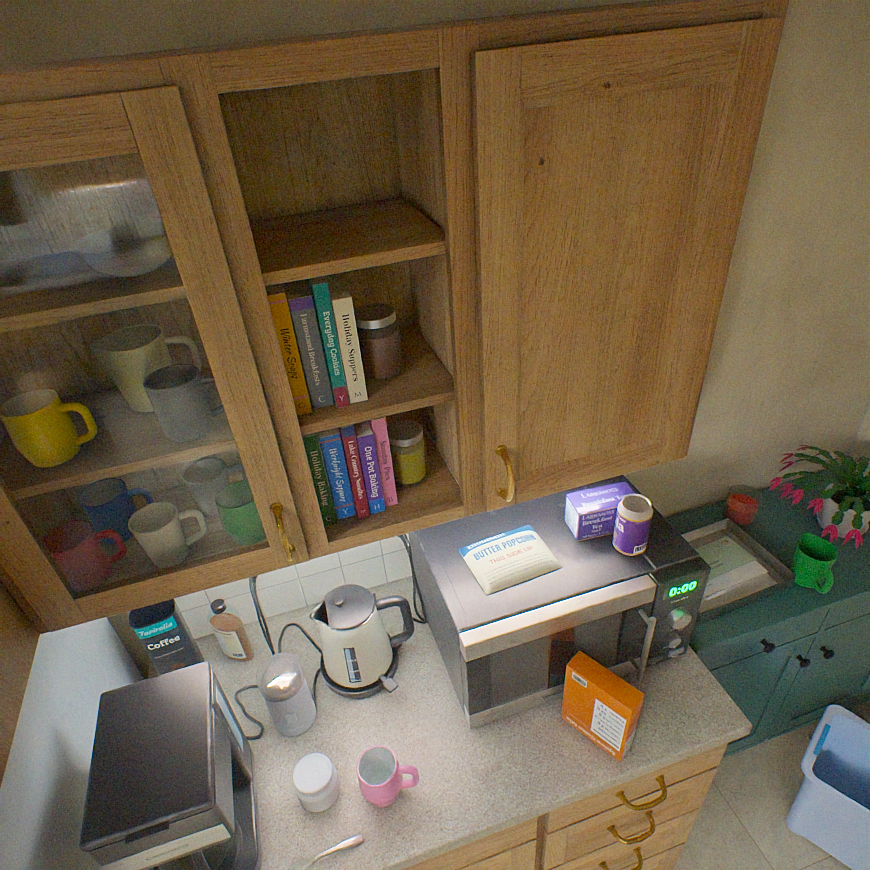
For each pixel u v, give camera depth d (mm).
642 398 1073
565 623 1139
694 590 1213
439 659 1413
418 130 887
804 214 1361
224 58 639
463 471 1067
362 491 1090
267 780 1220
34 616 965
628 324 972
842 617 1616
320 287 859
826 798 1683
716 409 1634
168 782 903
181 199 683
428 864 1168
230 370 813
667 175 847
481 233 811
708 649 1450
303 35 902
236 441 875
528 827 1215
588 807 1252
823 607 1511
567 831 1292
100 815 872
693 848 1849
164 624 1284
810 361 1640
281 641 1489
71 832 989
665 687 1312
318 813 1161
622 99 775
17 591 929
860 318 1605
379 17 918
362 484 1081
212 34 870
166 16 844
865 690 1984
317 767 1160
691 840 1867
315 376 951
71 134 620
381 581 1604
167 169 663
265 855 1110
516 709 1264
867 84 1227
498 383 958
